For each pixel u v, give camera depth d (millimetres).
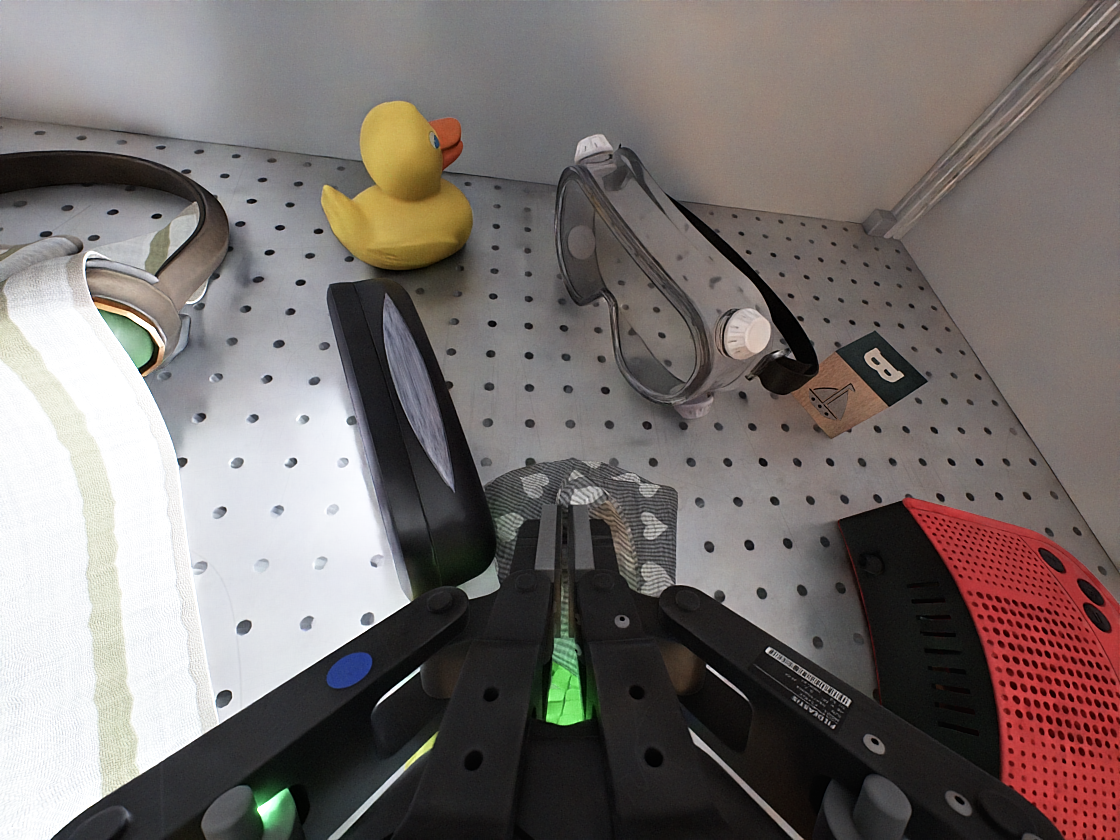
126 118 279
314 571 178
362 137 207
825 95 293
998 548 183
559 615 100
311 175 298
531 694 59
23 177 244
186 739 145
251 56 253
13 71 252
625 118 299
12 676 144
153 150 283
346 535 187
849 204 377
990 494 263
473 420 226
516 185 333
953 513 192
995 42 271
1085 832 135
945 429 284
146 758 141
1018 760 138
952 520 188
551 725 60
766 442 252
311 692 63
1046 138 287
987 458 278
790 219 379
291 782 57
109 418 178
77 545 167
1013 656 153
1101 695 153
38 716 140
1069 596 175
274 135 294
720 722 78
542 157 320
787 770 64
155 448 186
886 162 342
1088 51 263
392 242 236
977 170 330
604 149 222
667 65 271
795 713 61
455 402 229
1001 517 256
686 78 279
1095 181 263
